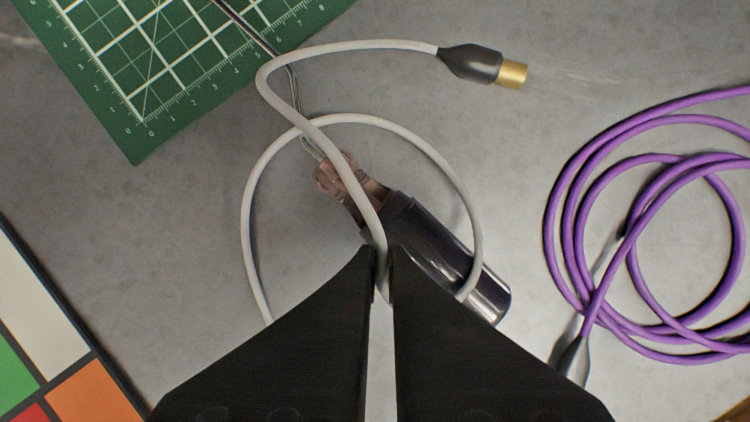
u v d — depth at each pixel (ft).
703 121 0.630
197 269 0.650
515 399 0.201
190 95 0.633
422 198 0.646
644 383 0.650
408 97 0.644
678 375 0.650
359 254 0.404
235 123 0.645
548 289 0.648
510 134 0.644
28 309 0.638
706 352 0.649
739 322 0.634
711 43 0.640
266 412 0.193
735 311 0.648
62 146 0.647
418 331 0.263
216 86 0.633
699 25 0.640
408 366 0.231
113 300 0.651
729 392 0.650
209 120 0.645
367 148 0.645
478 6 0.641
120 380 0.642
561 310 0.649
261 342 0.249
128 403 0.640
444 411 0.194
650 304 0.631
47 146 0.647
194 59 0.632
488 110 0.643
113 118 0.634
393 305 0.341
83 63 0.633
